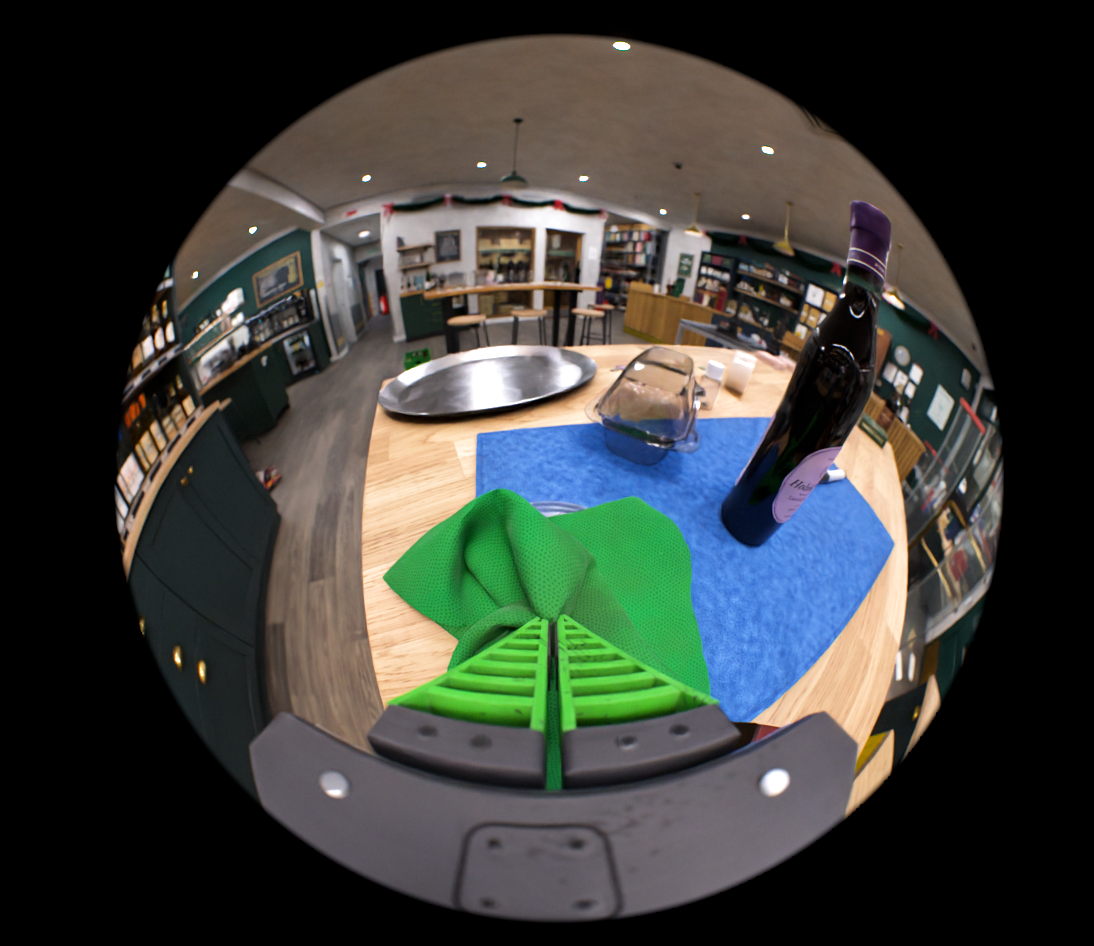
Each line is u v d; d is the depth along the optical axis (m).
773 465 0.158
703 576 0.183
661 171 1.722
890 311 1.166
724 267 3.647
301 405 2.213
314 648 0.649
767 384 0.610
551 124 0.935
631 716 0.050
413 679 0.120
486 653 0.075
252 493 0.798
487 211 3.002
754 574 0.182
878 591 0.142
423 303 3.440
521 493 0.240
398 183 1.721
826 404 0.107
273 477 1.275
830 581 0.165
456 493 0.240
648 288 3.665
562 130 1.053
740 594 0.169
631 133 0.971
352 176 0.986
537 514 0.153
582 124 0.917
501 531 0.174
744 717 0.098
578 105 0.595
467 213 2.889
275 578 0.807
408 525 0.208
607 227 5.759
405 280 3.277
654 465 0.279
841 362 0.087
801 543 0.203
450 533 0.144
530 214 3.329
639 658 0.112
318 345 2.859
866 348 0.071
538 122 0.892
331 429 1.805
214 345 1.405
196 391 0.352
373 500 0.224
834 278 1.899
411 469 0.260
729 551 0.200
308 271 2.109
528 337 3.784
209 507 0.430
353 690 0.586
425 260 3.202
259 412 1.629
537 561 0.129
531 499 0.235
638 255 5.322
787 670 0.115
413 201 2.281
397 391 0.386
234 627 0.377
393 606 0.155
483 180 2.387
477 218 3.035
